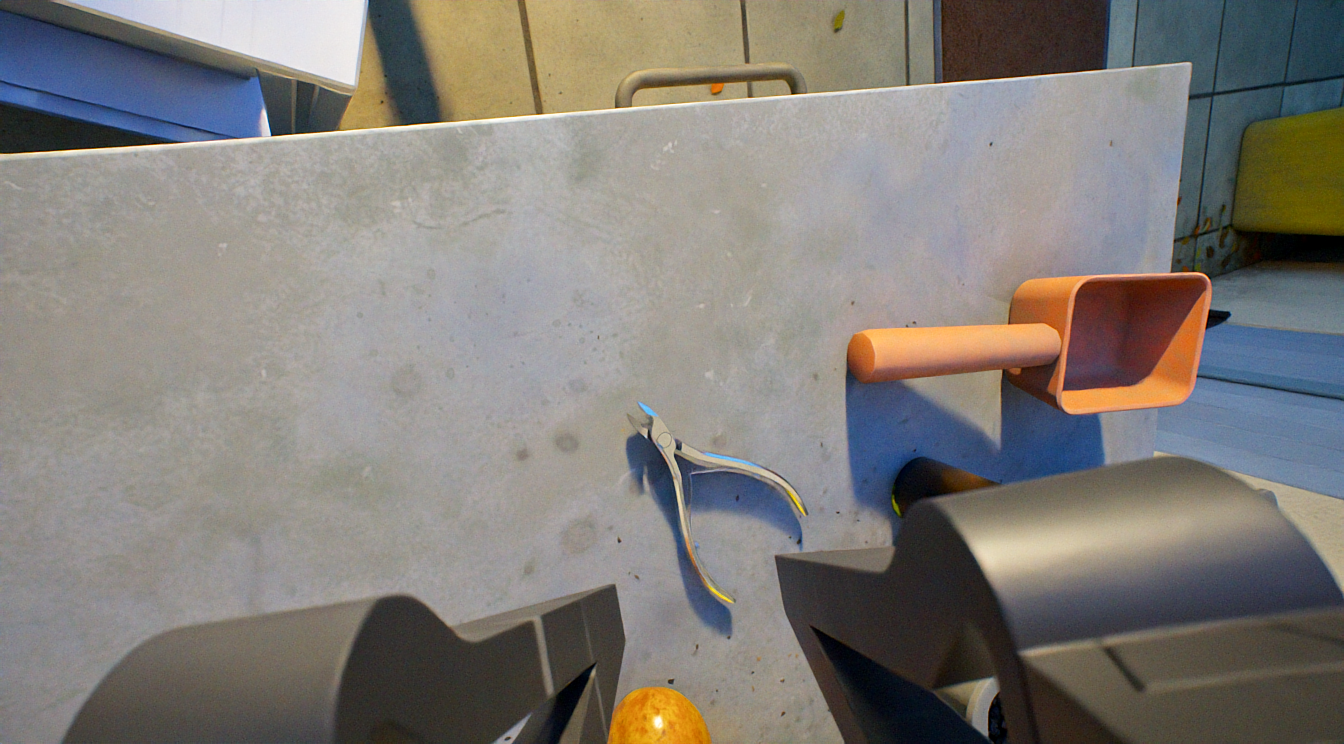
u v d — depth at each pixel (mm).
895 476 357
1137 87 392
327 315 213
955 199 338
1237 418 1192
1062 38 1593
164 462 200
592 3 1064
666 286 270
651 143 255
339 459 223
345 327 216
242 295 201
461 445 242
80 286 183
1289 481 980
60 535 192
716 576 312
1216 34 1903
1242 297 1908
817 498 333
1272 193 2041
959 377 367
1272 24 2028
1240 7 1931
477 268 233
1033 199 367
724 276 282
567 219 245
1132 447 470
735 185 276
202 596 212
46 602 193
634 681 301
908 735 78
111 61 694
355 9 291
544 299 246
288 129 462
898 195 319
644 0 1103
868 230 315
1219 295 1957
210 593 213
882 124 306
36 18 655
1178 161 427
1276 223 2050
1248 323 1681
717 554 309
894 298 331
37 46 667
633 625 294
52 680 198
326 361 216
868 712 81
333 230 209
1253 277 2105
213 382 202
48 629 195
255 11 274
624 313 263
